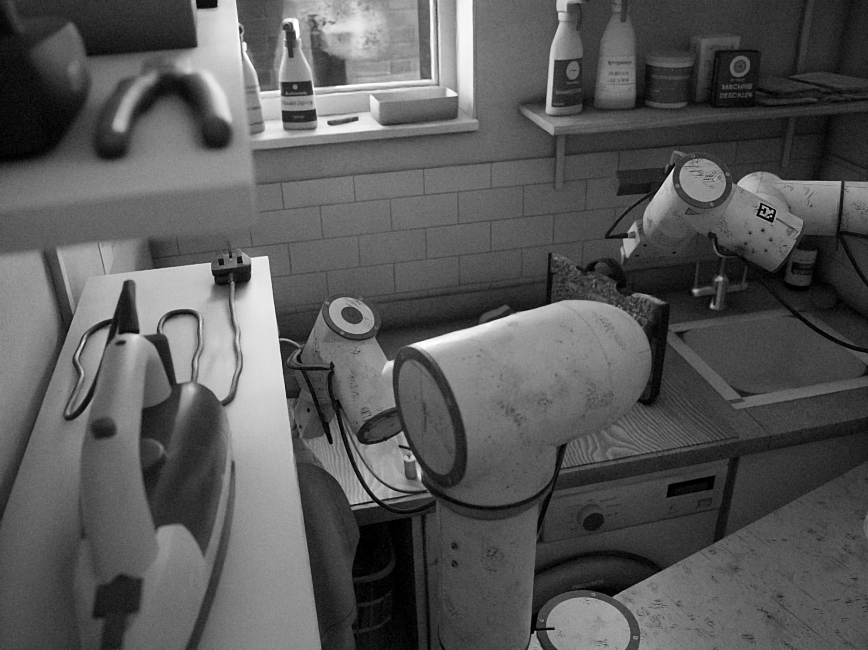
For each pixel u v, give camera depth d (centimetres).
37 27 34.2
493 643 74.2
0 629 50.8
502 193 180.1
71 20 53.3
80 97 36.5
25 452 68.0
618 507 150.5
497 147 175.7
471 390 59.3
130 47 55.1
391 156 171.1
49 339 84.8
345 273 180.0
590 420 64.9
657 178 119.6
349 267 179.6
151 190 27.6
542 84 171.6
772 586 122.0
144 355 55.2
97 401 49.0
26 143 30.6
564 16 152.8
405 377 65.2
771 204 105.0
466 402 58.9
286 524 59.4
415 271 183.8
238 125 35.4
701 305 195.4
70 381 78.2
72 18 53.3
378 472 140.7
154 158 31.1
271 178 167.1
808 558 126.9
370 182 171.8
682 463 145.6
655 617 117.5
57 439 69.6
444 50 177.3
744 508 157.3
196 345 84.1
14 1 51.9
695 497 154.2
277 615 51.7
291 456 66.8
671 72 160.1
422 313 188.1
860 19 177.1
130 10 54.0
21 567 55.8
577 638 88.7
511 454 62.1
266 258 104.4
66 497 62.6
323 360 104.9
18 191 28.0
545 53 168.7
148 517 46.5
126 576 45.2
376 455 145.1
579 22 151.8
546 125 156.8
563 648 87.6
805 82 174.7
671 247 117.6
